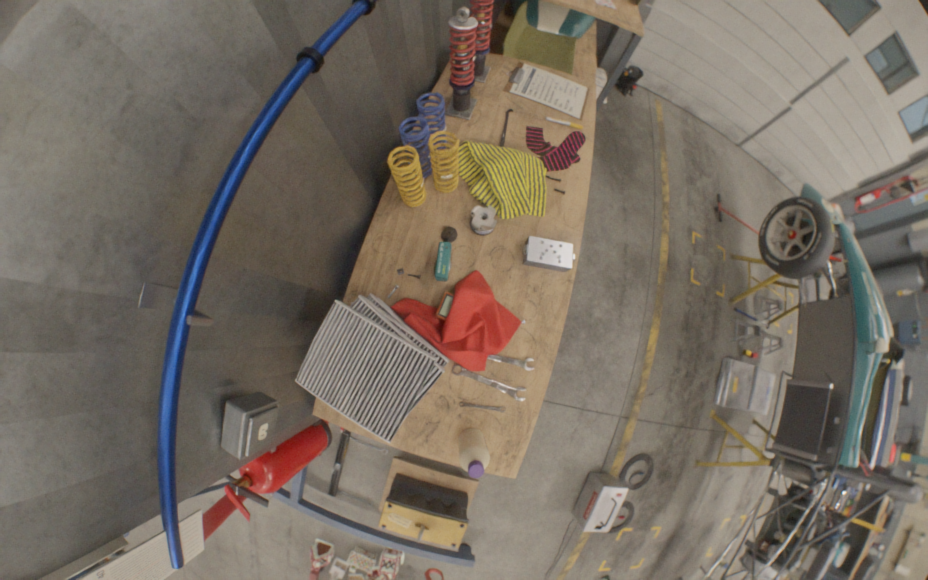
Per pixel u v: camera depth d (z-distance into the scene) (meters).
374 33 0.409
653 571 1.248
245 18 0.167
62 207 0.078
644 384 1.494
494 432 0.663
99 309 0.135
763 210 1.695
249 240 0.359
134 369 0.192
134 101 0.117
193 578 1.166
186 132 0.194
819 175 1.283
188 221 0.234
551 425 1.471
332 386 0.492
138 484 0.164
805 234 0.774
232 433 0.338
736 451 1.385
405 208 0.748
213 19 0.134
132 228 0.156
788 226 0.877
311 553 1.224
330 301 0.682
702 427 1.434
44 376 0.075
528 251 0.678
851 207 1.253
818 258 0.666
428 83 0.806
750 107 1.334
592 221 1.647
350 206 0.635
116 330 0.161
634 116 1.795
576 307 1.568
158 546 0.138
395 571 1.160
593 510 1.184
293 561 1.298
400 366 0.498
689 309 1.561
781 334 1.517
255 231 0.373
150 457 0.192
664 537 1.303
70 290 0.099
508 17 1.231
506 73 0.831
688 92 1.627
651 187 1.692
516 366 0.687
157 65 0.118
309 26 0.280
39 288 0.068
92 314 0.128
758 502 0.760
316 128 0.400
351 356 0.515
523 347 0.694
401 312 0.648
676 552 1.266
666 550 1.278
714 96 1.494
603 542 1.328
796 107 0.995
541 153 0.769
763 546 0.614
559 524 1.366
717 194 1.639
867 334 0.447
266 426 0.394
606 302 1.572
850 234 0.627
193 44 0.136
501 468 0.648
